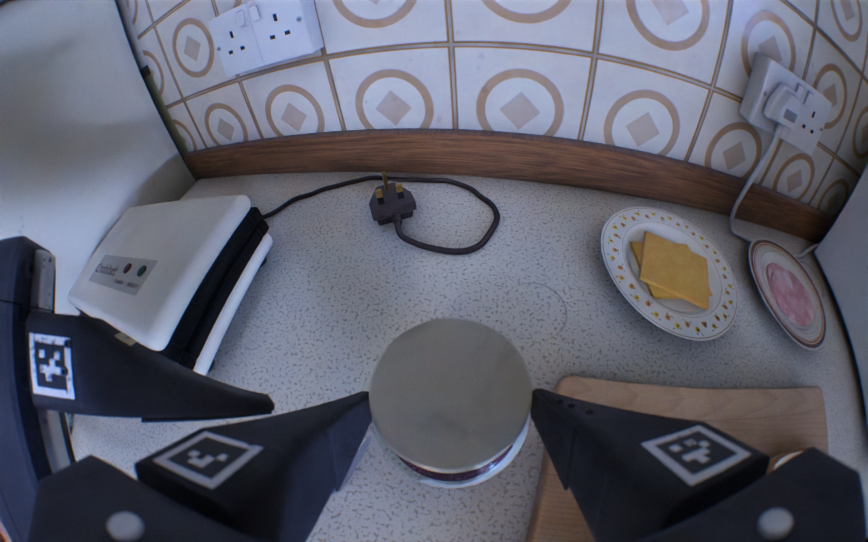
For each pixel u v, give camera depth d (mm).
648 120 265
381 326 252
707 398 152
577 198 335
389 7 243
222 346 249
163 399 63
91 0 137
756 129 203
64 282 241
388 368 109
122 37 236
